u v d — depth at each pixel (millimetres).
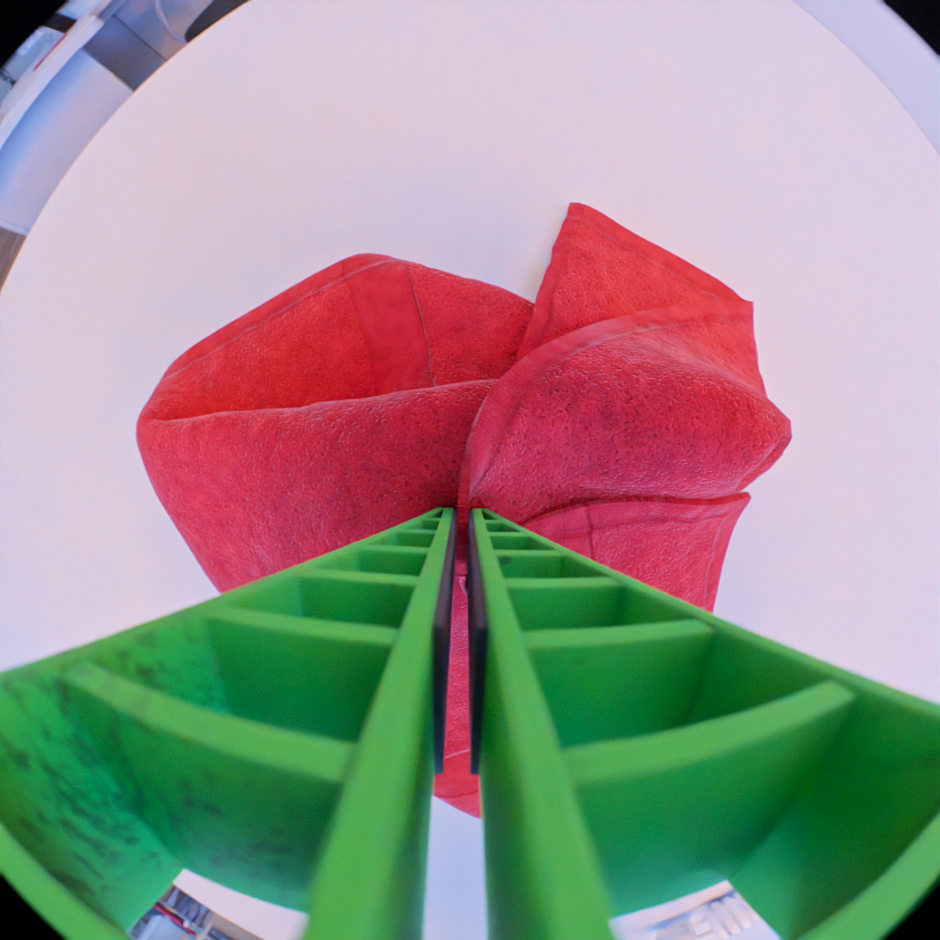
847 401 120
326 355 124
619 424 91
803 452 124
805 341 119
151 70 600
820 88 97
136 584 139
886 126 92
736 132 110
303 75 114
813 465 124
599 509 100
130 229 124
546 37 109
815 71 94
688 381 88
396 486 95
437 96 115
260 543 108
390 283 114
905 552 125
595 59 110
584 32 107
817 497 125
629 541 107
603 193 118
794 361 121
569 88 113
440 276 112
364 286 116
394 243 123
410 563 51
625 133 114
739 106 108
